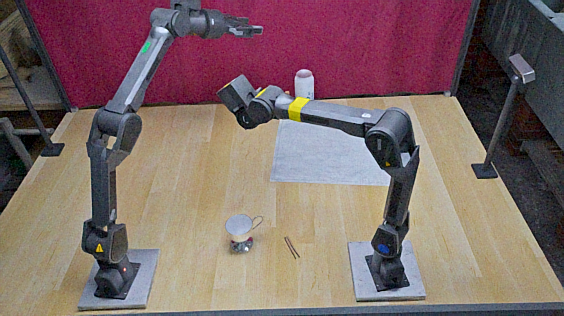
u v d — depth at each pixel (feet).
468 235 3.756
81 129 5.197
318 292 3.406
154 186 4.398
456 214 3.938
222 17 3.654
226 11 4.726
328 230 3.866
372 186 4.253
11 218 4.160
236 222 3.747
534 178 8.185
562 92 6.708
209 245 3.803
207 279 3.543
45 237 3.962
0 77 6.357
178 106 5.475
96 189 3.056
